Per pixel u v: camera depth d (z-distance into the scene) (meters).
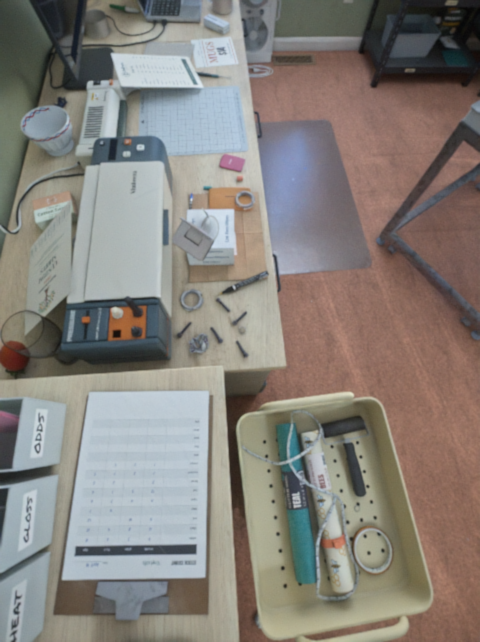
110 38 1.181
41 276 0.736
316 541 0.658
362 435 0.738
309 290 1.632
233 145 0.985
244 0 1.941
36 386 0.549
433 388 1.461
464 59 2.160
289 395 1.436
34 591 0.418
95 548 0.462
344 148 2.008
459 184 1.774
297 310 1.589
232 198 0.895
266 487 0.694
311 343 1.528
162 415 0.533
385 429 0.676
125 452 0.510
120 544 0.465
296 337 1.537
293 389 1.446
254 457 0.716
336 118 2.109
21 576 0.396
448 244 1.757
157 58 1.096
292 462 0.666
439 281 1.540
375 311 1.597
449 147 1.144
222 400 0.548
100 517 0.476
